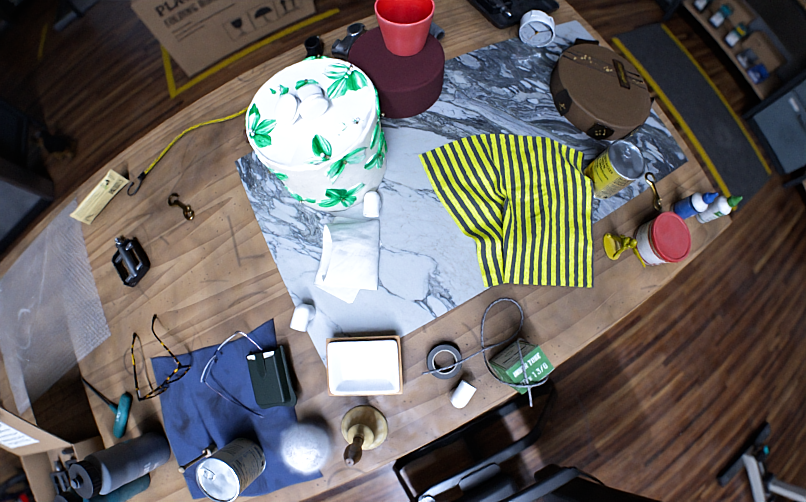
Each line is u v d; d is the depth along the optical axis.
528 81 0.682
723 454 1.269
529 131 0.655
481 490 0.886
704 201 0.530
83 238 0.607
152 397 0.533
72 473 0.321
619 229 0.617
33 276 0.587
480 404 0.554
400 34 0.512
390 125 0.655
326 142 0.438
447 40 0.704
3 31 1.961
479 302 0.588
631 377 1.372
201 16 1.383
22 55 1.876
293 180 0.478
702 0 1.523
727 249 1.497
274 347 0.569
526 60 0.694
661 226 0.542
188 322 0.576
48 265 0.593
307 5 1.697
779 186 1.592
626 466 1.284
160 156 0.638
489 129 0.655
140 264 0.578
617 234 0.615
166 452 0.509
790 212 1.555
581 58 0.629
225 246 0.605
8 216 1.340
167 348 0.527
